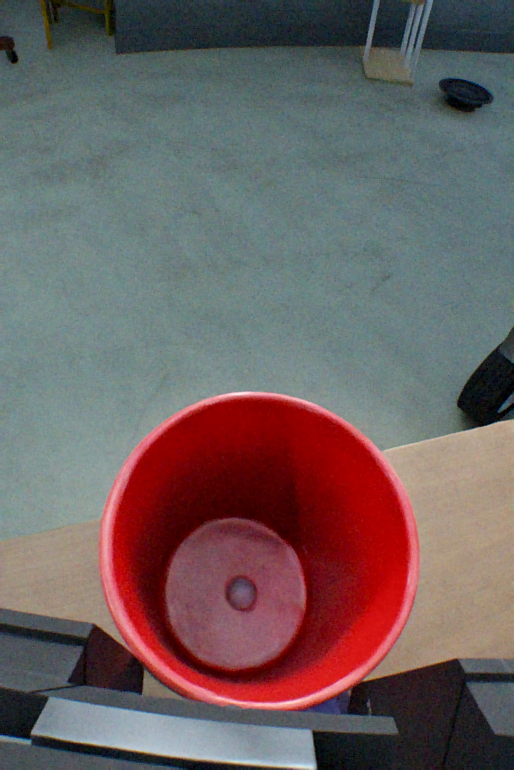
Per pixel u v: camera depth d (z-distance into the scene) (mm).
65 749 68
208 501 252
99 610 399
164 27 2490
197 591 244
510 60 2958
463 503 475
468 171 2028
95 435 1189
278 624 241
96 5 2620
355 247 1674
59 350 1334
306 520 245
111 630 391
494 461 505
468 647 398
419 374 1365
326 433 206
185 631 234
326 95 2353
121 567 170
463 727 92
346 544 220
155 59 2502
